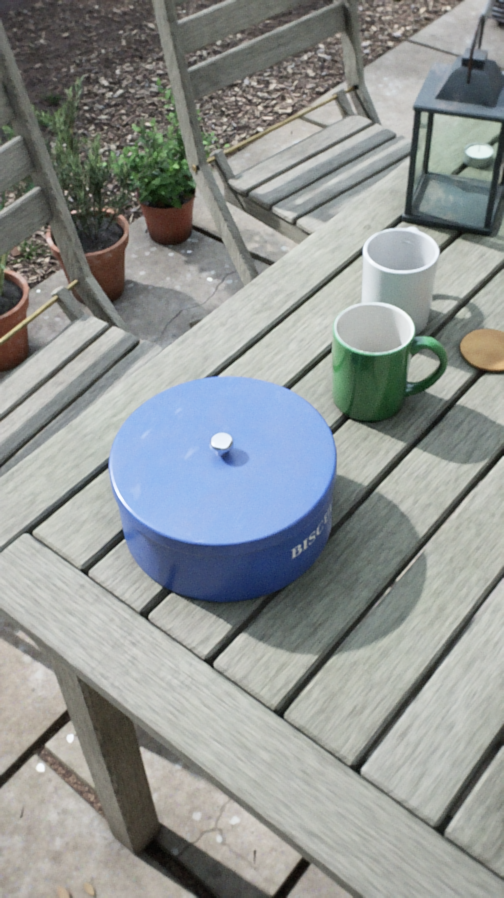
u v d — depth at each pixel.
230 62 1.771
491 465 0.960
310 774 0.739
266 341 1.080
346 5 1.897
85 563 0.882
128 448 0.856
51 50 3.225
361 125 1.958
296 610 0.839
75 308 1.569
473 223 1.203
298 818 0.716
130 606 0.852
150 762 1.525
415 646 0.811
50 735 1.580
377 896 0.677
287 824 0.714
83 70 3.141
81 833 1.453
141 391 1.032
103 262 2.189
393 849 0.699
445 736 0.756
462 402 1.005
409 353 0.940
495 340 1.057
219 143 2.790
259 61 1.814
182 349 1.075
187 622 0.834
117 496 0.821
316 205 1.773
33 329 2.254
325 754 0.749
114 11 3.424
